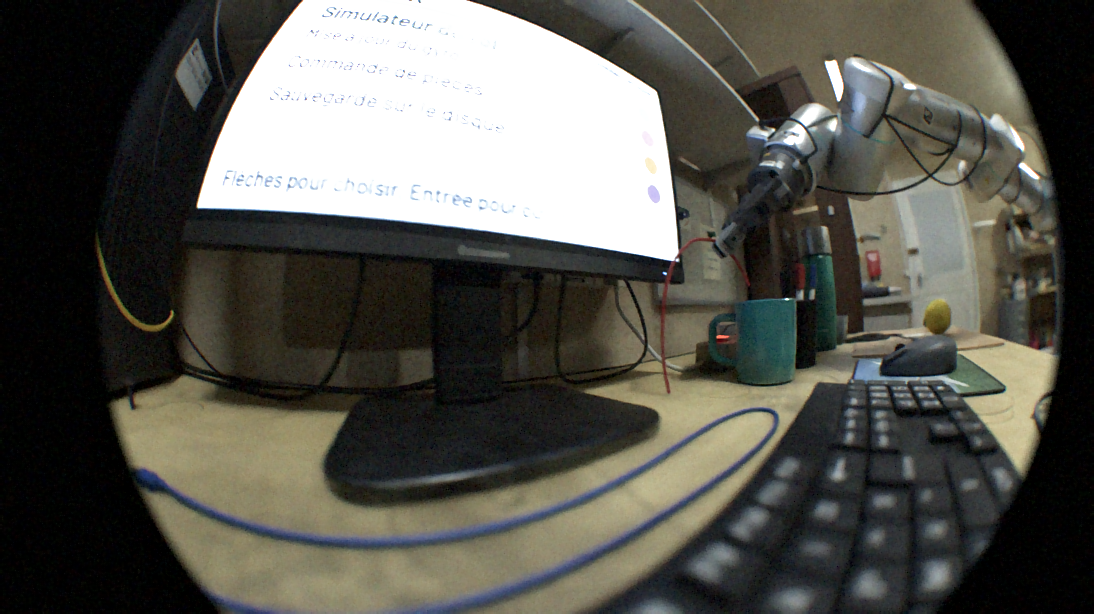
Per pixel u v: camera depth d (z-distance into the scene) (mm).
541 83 256
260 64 90
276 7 116
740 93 892
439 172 194
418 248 183
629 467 143
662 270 333
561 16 310
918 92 145
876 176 263
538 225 242
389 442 128
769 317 278
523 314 426
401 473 99
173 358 103
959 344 172
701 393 285
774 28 1075
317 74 128
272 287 226
